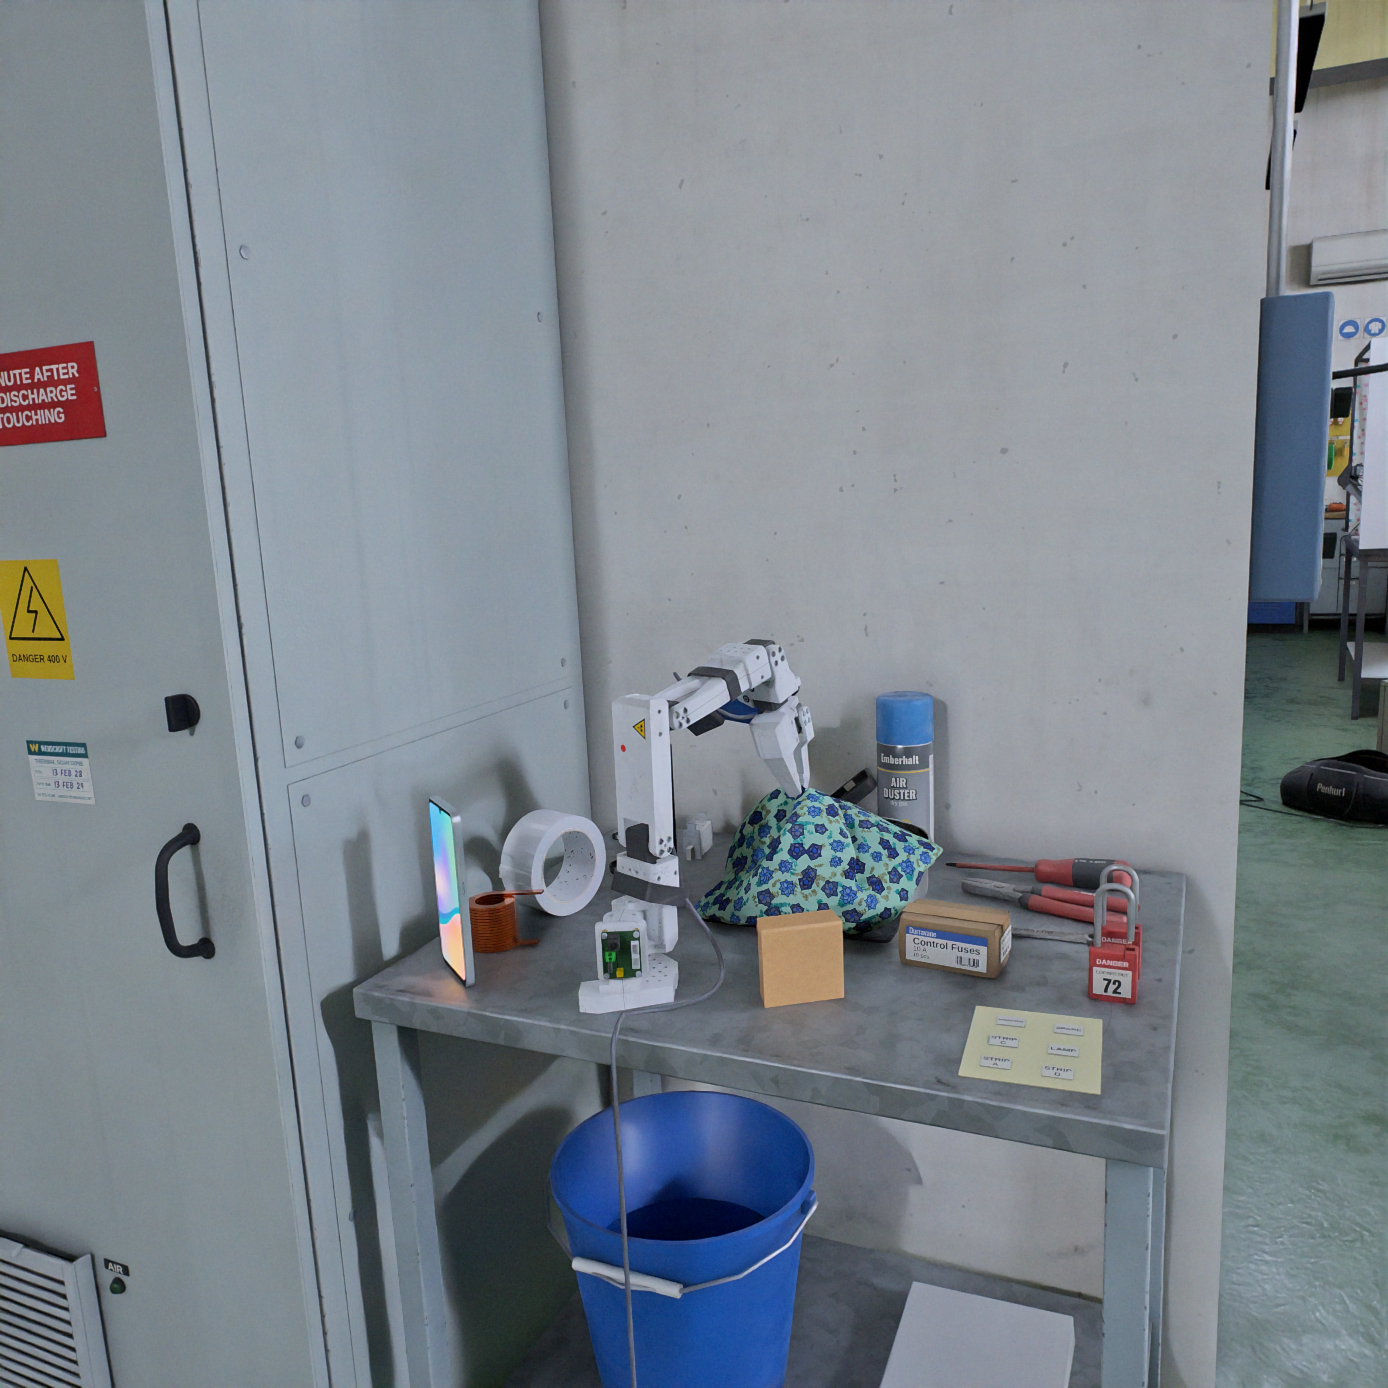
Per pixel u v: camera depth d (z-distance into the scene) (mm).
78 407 991
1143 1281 803
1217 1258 1323
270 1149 1069
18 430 1028
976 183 1217
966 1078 846
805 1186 1183
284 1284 1096
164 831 1048
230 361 967
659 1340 1148
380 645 1153
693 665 1462
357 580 1119
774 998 976
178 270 920
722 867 1345
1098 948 956
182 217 922
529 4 1363
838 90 1257
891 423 1301
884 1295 1389
